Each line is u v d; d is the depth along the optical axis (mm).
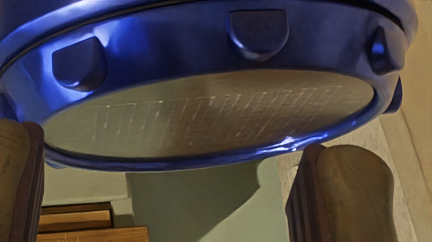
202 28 149
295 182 141
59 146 189
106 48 152
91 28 152
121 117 175
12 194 124
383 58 164
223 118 185
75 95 157
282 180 1112
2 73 170
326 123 199
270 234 1173
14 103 170
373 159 138
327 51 157
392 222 132
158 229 1142
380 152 844
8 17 160
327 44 156
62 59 154
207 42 150
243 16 149
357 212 130
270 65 153
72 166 200
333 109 189
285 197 1105
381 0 163
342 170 134
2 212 122
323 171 134
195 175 1173
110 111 171
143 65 151
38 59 159
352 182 133
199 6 149
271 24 150
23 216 123
